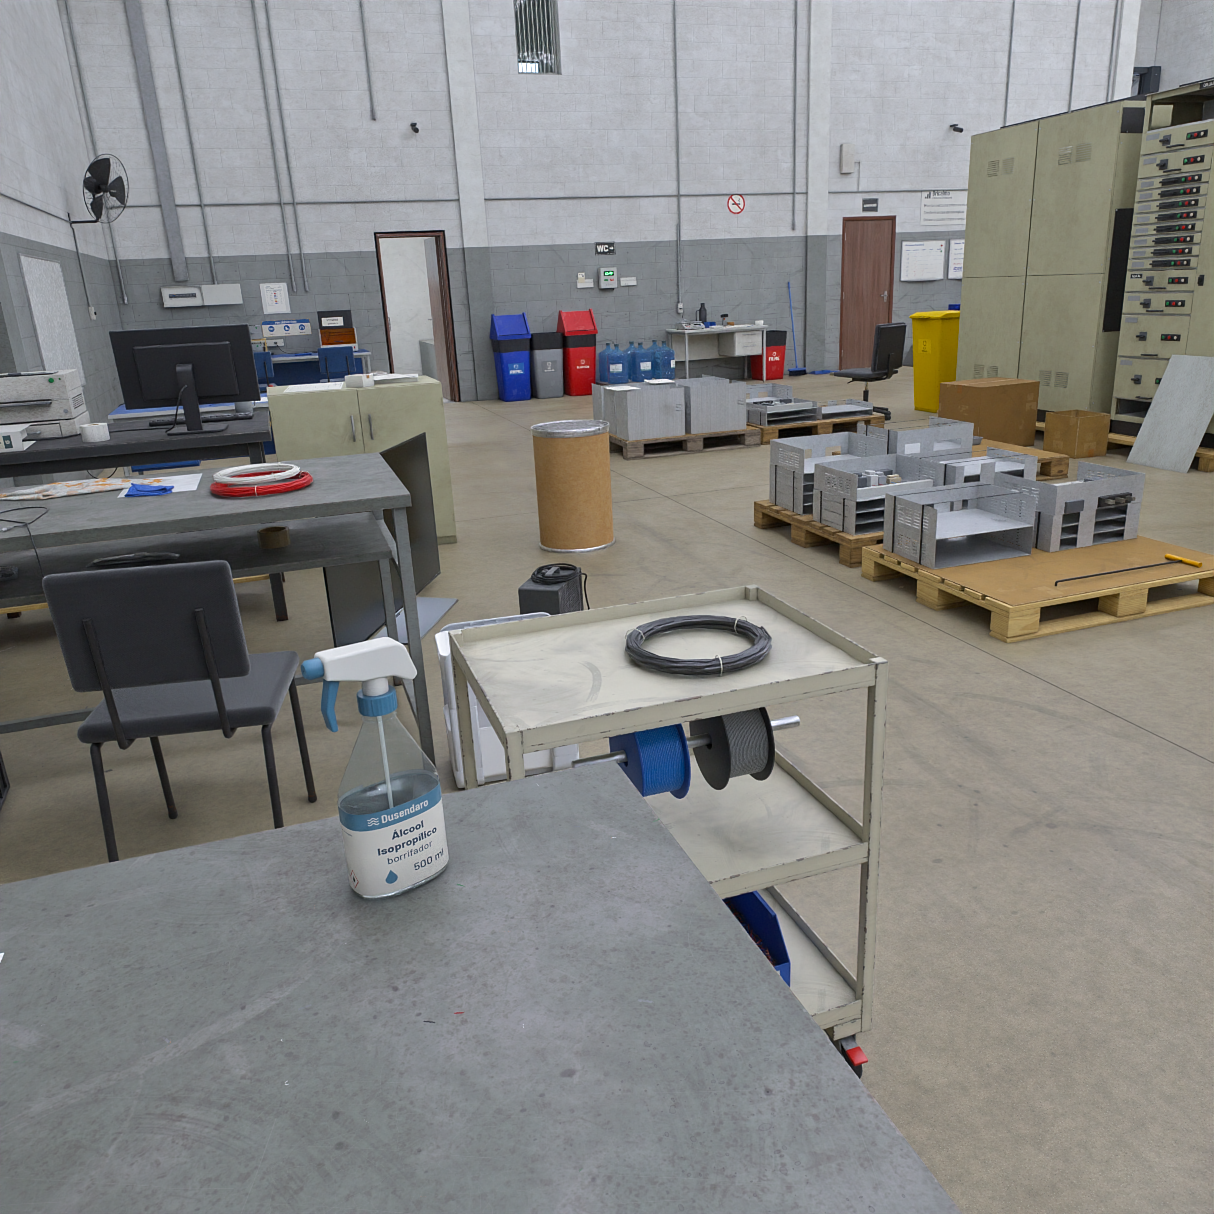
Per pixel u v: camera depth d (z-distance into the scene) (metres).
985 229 8.285
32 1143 0.637
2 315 5.527
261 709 2.262
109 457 3.952
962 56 13.492
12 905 0.894
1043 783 2.692
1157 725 2.994
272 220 11.275
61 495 2.825
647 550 5.216
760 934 1.843
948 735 2.994
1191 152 6.391
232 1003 0.755
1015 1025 1.842
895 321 14.329
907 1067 1.757
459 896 0.875
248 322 11.497
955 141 13.823
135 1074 0.690
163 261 11.031
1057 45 13.920
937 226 14.112
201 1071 0.690
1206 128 6.268
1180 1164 1.544
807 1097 0.644
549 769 2.882
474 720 2.728
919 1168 0.589
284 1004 0.752
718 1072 0.667
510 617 2.910
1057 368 7.752
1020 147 7.780
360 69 11.132
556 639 1.717
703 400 8.021
